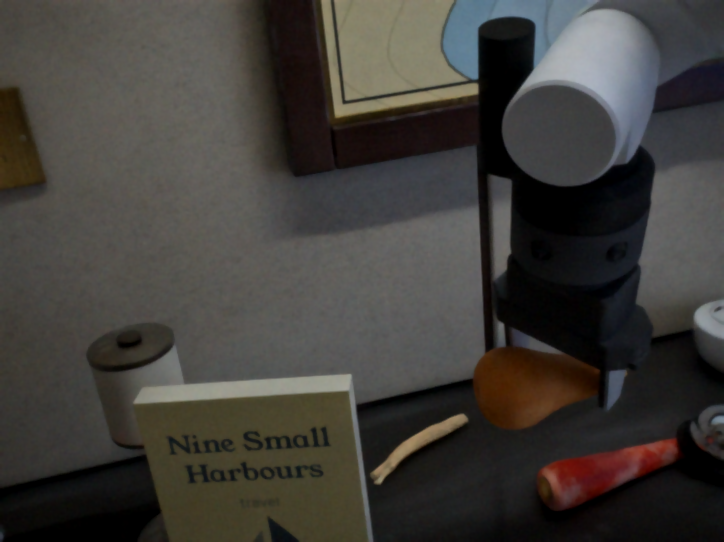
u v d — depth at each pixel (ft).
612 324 1.667
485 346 3.013
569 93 1.252
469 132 2.508
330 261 2.687
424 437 2.679
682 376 2.927
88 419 2.697
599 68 1.282
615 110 1.246
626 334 1.702
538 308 1.773
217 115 2.406
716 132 2.861
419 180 2.651
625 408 2.776
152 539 2.305
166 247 2.528
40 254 2.440
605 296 1.624
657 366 3.012
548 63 1.330
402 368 2.929
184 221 2.509
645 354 1.728
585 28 1.398
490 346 3.019
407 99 2.468
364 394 2.933
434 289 2.831
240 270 2.620
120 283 2.538
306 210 2.594
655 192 2.897
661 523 2.232
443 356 2.953
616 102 1.255
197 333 2.671
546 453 2.587
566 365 1.895
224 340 2.706
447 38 2.424
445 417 2.849
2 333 2.508
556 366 1.886
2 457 2.674
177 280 2.580
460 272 2.829
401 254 2.743
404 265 2.763
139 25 2.257
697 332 2.901
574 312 1.694
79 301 2.528
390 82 2.434
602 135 1.269
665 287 3.078
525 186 1.520
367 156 2.455
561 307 1.716
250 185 2.515
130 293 2.559
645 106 1.425
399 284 2.788
